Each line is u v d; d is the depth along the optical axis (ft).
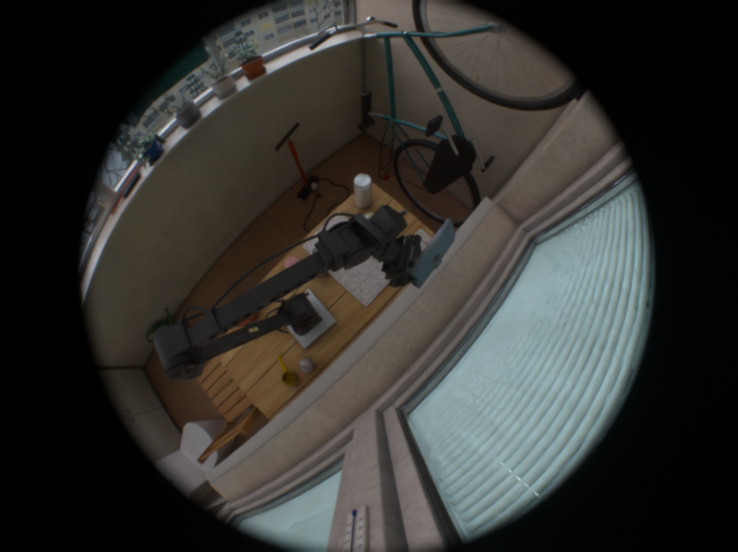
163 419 3.748
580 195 1.325
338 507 0.823
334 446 1.801
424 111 4.101
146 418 3.127
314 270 1.271
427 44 1.731
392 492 0.753
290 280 1.222
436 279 2.381
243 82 2.404
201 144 2.809
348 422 2.044
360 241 1.379
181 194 3.166
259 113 3.286
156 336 0.869
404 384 1.953
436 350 2.022
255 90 2.785
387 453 1.185
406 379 1.965
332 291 2.721
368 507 0.631
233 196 4.411
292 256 2.822
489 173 4.196
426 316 2.295
